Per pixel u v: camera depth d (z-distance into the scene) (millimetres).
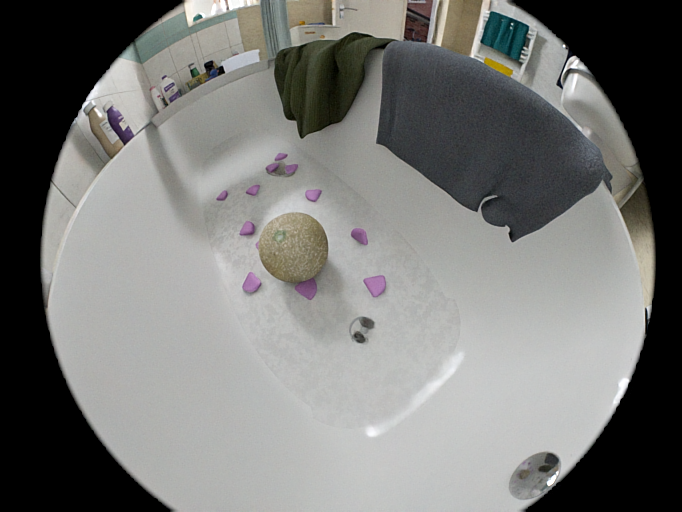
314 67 219
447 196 280
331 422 248
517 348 184
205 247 396
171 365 121
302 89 301
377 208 455
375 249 428
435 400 234
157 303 158
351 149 415
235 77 288
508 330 217
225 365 221
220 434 101
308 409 262
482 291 283
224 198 499
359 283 395
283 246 276
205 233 427
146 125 176
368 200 467
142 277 145
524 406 96
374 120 297
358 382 303
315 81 244
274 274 306
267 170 563
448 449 125
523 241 178
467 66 85
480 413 150
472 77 92
